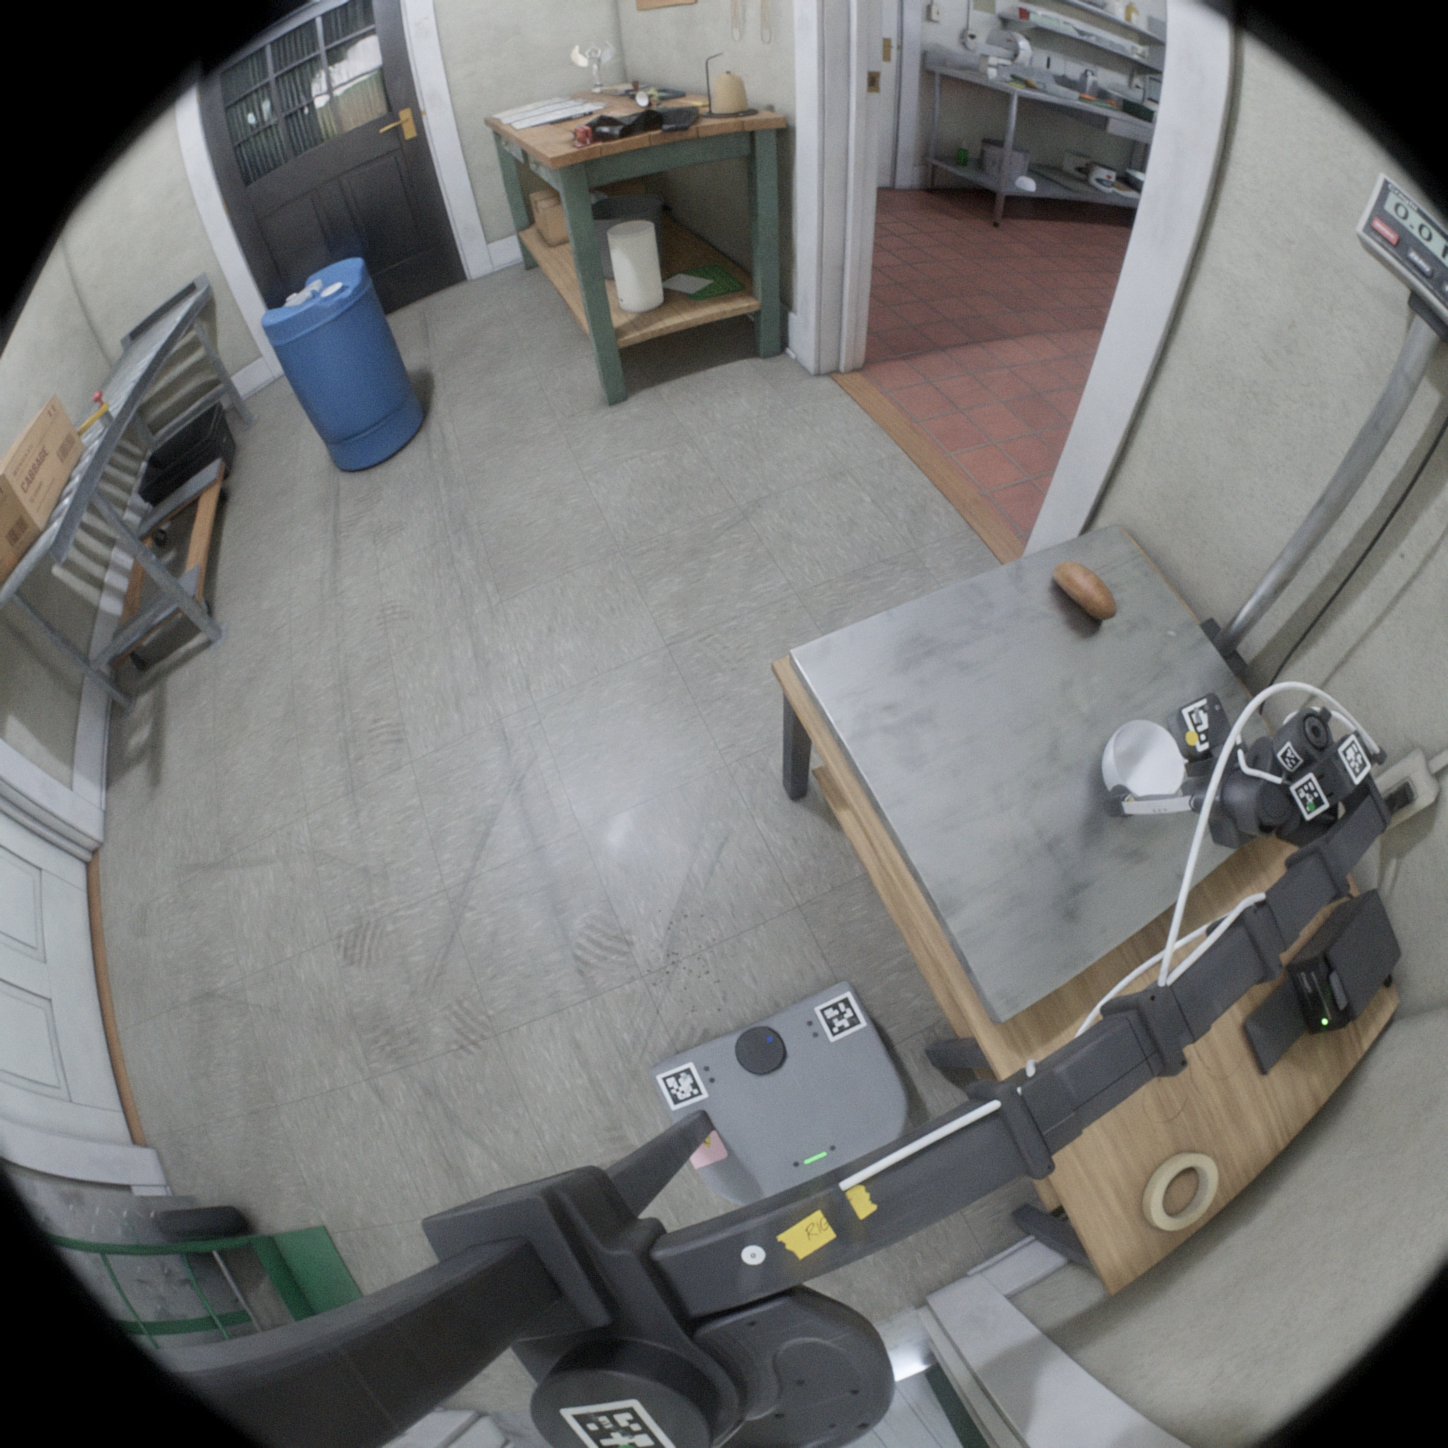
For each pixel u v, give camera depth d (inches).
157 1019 42.90
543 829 51.26
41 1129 20.96
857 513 63.65
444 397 76.65
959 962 28.29
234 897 48.75
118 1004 42.96
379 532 66.13
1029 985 26.49
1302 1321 10.05
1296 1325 10.13
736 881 49.22
